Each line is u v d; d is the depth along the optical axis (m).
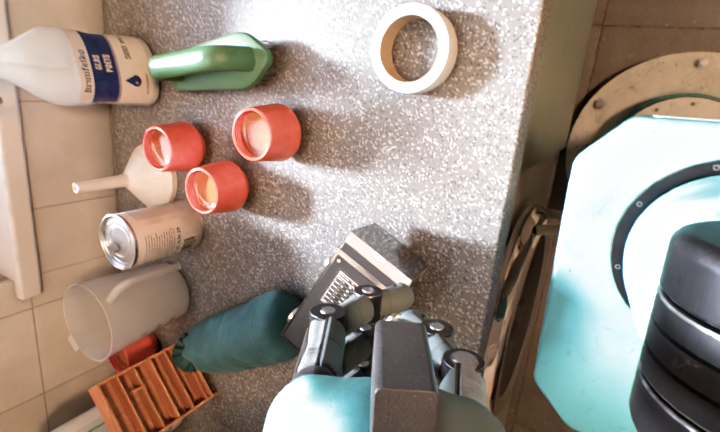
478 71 0.426
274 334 0.533
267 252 0.610
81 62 0.551
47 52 0.622
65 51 0.537
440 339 0.207
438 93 0.449
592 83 1.173
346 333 0.191
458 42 0.430
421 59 0.451
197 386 0.718
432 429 0.101
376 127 0.491
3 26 0.563
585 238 0.415
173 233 0.617
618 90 1.109
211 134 0.616
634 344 0.413
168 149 0.593
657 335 0.233
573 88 1.016
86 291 0.746
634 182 0.386
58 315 0.715
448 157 0.458
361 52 0.481
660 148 0.372
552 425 1.420
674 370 0.218
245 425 0.712
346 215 0.534
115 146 0.727
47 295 0.694
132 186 0.654
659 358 0.229
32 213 0.641
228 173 0.563
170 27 0.612
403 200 0.493
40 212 0.659
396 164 0.488
